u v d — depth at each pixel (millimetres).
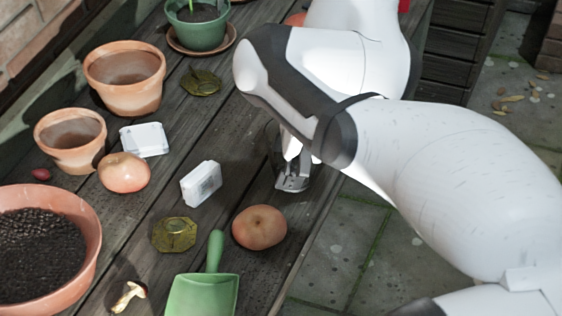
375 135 645
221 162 1366
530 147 2427
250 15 1632
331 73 797
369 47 812
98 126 1321
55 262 1155
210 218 1286
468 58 2294
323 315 2045
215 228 1273
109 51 1411
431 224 573
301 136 709
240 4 1656
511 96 2571
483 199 542
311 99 694
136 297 1189
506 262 542
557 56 2589
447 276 2121
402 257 2163
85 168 1329
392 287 2100
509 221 532
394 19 841
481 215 538
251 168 1356
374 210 2271
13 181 1340
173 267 1224
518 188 542
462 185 559
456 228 548
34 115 1370
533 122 2498
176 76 1511
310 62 789
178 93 1480
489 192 544
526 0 2807
